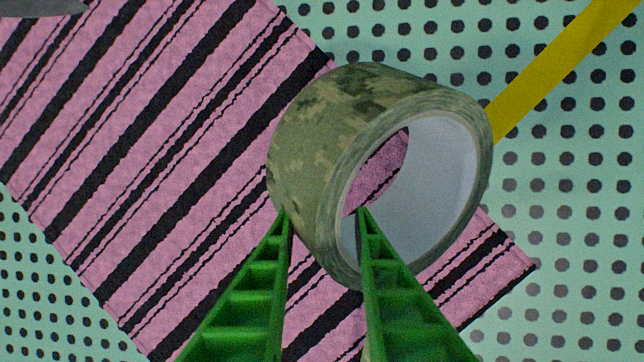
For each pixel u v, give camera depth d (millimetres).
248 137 387
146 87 405
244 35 381
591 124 332
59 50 422
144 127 408
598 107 330
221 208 397
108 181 420
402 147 359
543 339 350
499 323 356
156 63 401
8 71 438
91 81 417
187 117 398
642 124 324
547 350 350
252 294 137
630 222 331
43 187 437
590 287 340
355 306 377
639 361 335
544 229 344
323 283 381
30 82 432
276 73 378
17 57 434
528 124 342
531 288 349
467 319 357
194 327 411
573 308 343
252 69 382
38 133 434
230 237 397
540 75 337
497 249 349
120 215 420
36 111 433
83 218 429
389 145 361
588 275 339
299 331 389
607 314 338
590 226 337
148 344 423
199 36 390
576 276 341
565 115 335
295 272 386
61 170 431
